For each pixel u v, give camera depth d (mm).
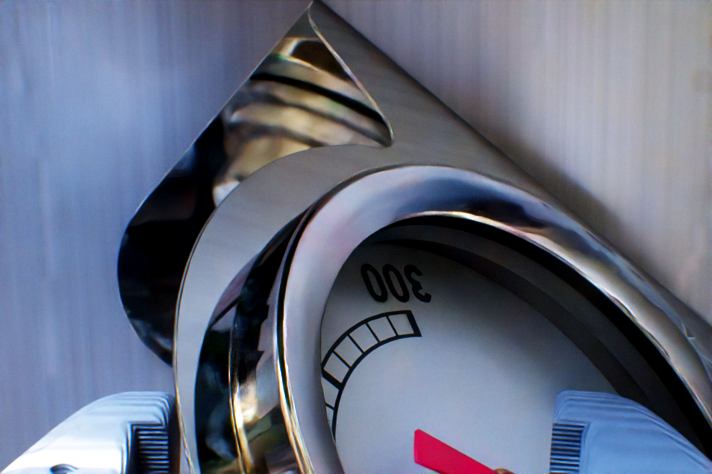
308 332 129
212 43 162
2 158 164
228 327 131
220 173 165
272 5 161
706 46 165
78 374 170
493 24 163
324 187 147
